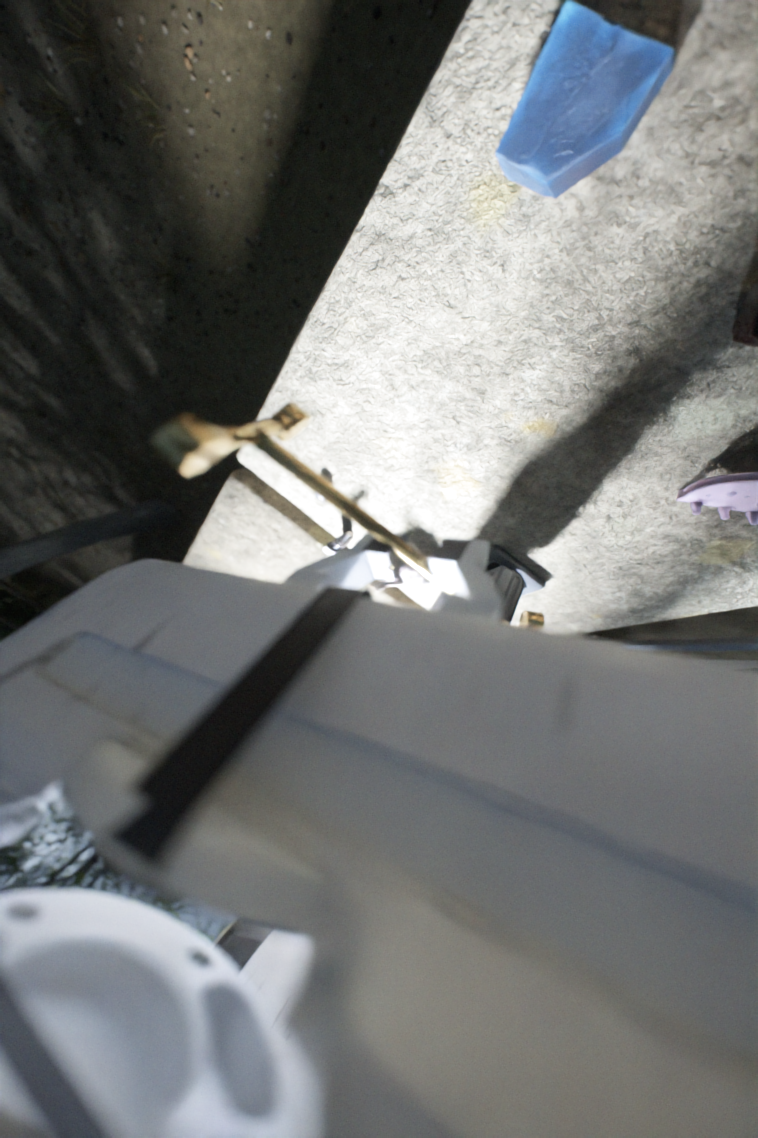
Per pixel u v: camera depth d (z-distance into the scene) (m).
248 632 0.080
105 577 0.115
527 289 0.184
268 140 0.631
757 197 0.137
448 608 0.084
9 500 2.723
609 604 0.313
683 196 0.144
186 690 0.073
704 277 0.157
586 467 0.236
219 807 0.050
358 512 0.105
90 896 0.068
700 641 0.849
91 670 0.083
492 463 0.261
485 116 0.150
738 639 0.807
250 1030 0.057
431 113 0.155
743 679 0.052
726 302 0.160
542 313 0.188
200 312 0.932
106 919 0.064
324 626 0.072
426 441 0.270
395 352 0.232
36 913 0.059
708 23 0.118
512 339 0.202
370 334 0.231
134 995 0.057
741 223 0.143
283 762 0.057
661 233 0.153
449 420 0.251
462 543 0.107
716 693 0.050
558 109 0.131
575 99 0.128
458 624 0.071
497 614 0.079
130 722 0.069
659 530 0.247
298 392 0.284
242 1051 0.055
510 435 0.241
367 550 0.114
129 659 0.084
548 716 0.052
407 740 0.054
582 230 0.162
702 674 0.053
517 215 0.166
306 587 0.092
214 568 0.603
